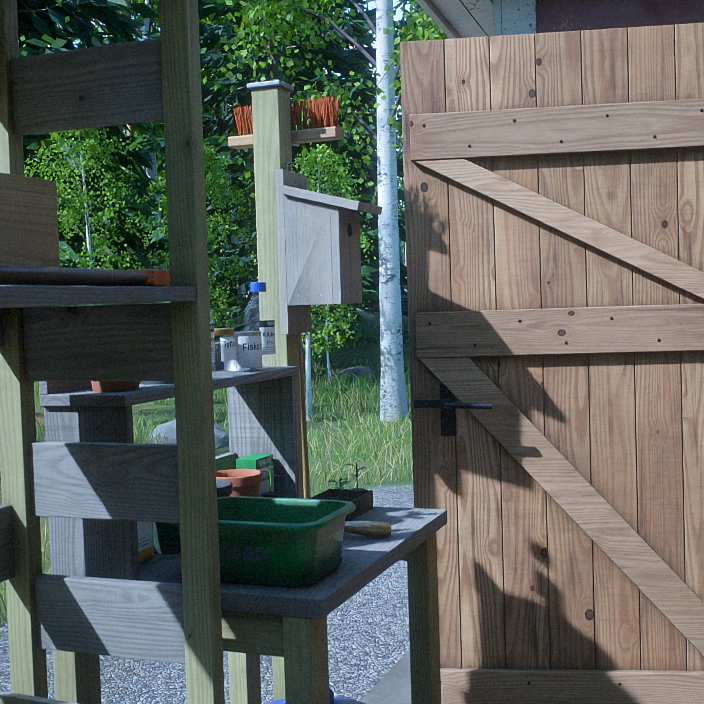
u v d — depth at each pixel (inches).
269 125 101.34
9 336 66.43
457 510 110.22
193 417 61.96
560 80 106.62
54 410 71.00
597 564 108.40
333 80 652.03
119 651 65.23
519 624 109.66
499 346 107.74
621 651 108.51
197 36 61.84
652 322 105.77
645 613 108.04
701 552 107.07
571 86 106.52
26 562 66.86
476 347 108.03
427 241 109.00
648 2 110.04
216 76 921.38
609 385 107.42
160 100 62.20
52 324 65.78
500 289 108.32
